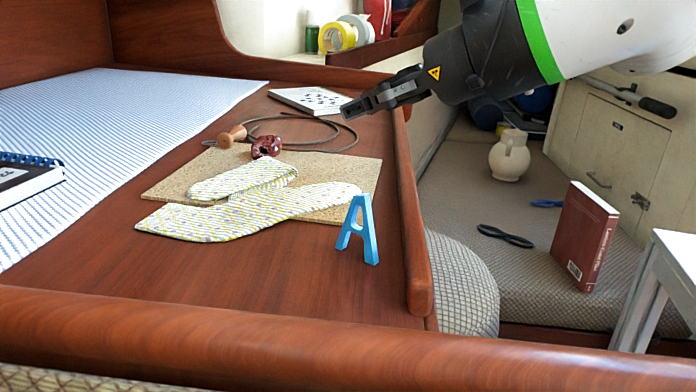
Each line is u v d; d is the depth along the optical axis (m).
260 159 0.590
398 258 0.427
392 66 1.766
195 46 1.234
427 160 1.840
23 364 0.238
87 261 0.389
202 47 1.231
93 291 0.353
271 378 0.227
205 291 0.362
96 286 0.359
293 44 1.501
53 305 0.237
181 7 1.203
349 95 1.099
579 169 1.755
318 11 1.492
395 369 0.221
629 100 1.353
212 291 0.363
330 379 0.223
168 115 0.822
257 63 1.213
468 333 0.640
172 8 1.210
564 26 0.378
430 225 1.270
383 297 0.370
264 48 1.332
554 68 0.404
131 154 0.627
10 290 0.245
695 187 1.130
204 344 0.226
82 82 1.029
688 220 1.143
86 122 0.750
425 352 0.224
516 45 0.402
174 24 1.225
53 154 0.608
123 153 0.629
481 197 1.474
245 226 0.453
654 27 0.358
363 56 1.435
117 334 0.229
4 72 0.930
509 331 1.057
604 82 1.525
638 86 1.414
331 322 0.239
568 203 1.086
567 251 1.082
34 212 0.458
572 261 1.059
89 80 1.053
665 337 1.028
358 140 0.765
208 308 0.243
